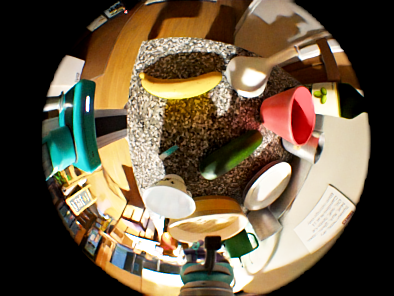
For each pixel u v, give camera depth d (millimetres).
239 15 460
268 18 181
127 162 1074
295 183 217
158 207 160
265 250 198
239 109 183
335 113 57
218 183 226
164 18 535
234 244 233
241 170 224
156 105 160
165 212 160
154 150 183
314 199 127
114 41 478
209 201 216
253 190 219
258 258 196
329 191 83
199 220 243
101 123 369
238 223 253
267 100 161
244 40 577
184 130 181
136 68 130
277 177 232
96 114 313
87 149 139
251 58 111
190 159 198
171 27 637
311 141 123
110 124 459
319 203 102
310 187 158
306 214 131
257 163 226
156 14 454
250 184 211
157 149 184
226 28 720
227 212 183
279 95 123
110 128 463
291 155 244
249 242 230
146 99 154
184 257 83
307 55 119
